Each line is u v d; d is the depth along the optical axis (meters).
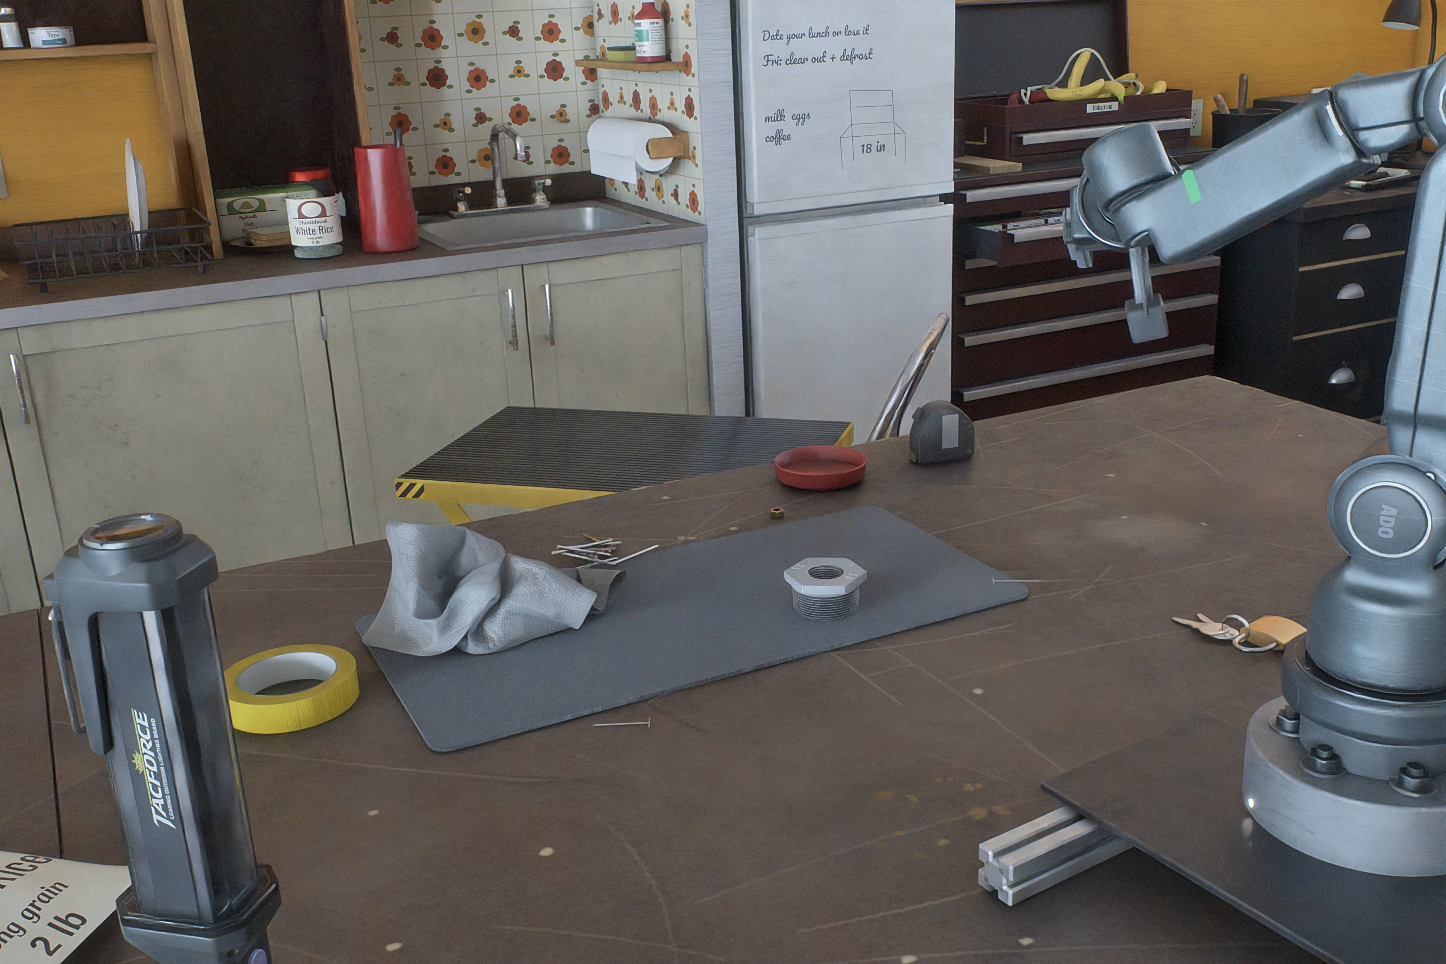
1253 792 0.877
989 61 4.074
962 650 1.199
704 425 2.659
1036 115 3.819
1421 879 0.814
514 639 1.218
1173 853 0.848
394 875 0.923
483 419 3.089
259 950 0.609
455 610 1.195
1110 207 0.868
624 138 3.184
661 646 1.219
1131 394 1.907
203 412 2.818
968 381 3.789
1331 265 4.042
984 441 1.739
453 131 3.463
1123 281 3.936
